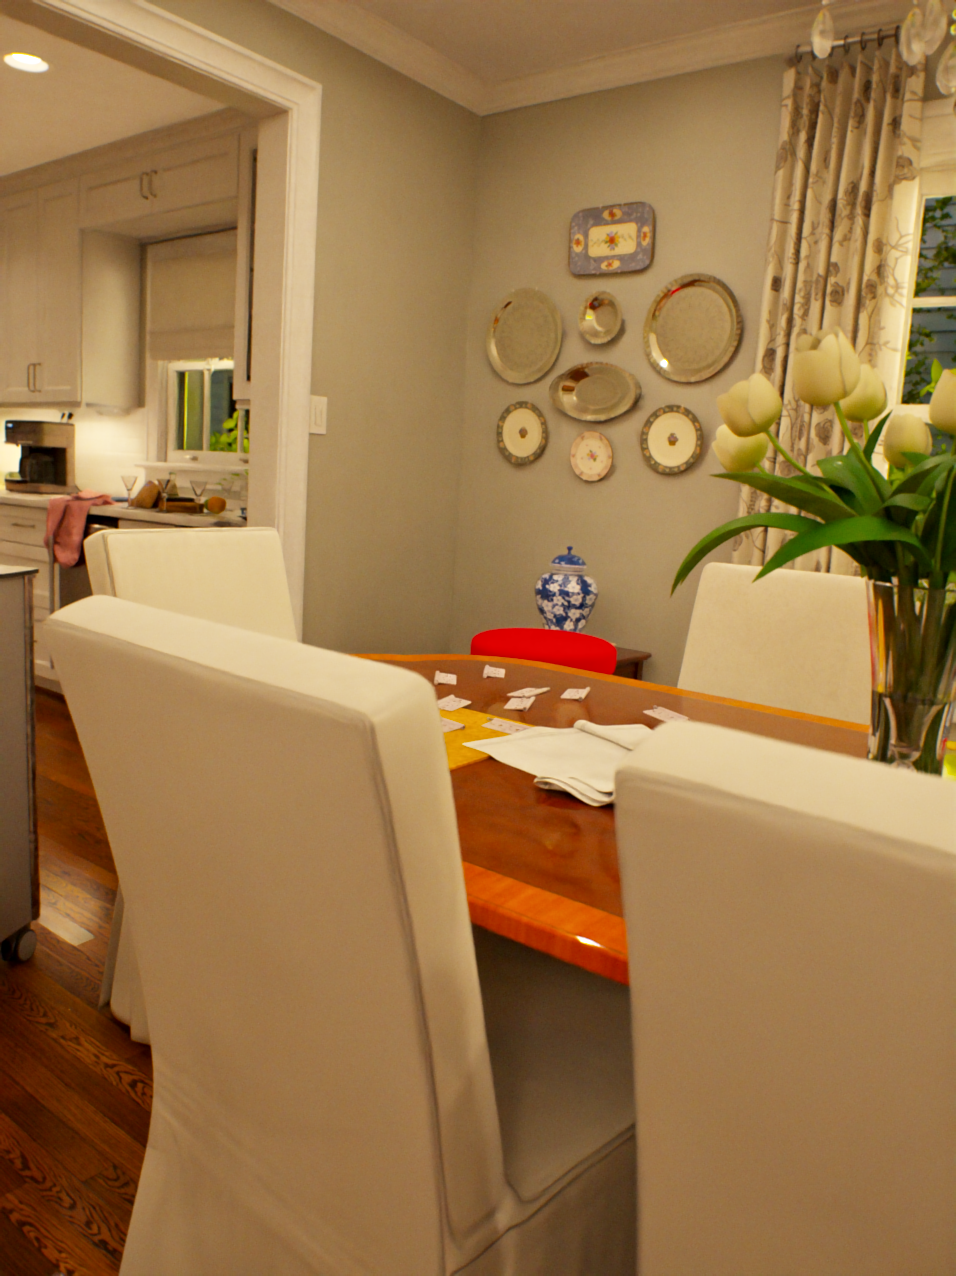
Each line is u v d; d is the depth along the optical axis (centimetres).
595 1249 96.2
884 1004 46.8
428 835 67.1
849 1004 48.2
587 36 284.7
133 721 83.2
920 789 47.1
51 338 457.2
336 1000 76.5
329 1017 78.1
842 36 258.3
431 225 322.7
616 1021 114.1
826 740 144.8
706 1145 59.4
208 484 442.7
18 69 330.3
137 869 95.1
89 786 327.1
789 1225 56.5
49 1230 137.0
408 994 70.5
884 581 103.3
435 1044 72.2
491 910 81.6
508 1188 84.5
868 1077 48.9
